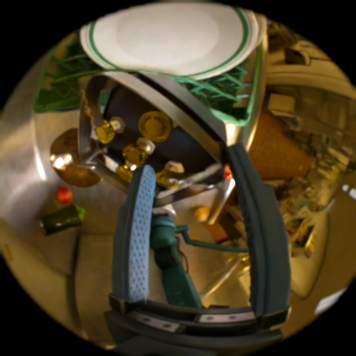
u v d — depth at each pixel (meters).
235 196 2.245
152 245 0.287
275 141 1.749
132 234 0.052
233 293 0.252
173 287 0.182
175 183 0.101
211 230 2.838
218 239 3.626
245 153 0.056
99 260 0.292
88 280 0.197
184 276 0.204
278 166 2.334
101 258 0.303
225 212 2.493
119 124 0.083
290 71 0.379
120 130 0.088
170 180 0.064
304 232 1.311
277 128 1.568
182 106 0.065
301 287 0.489
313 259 0.859
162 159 0.110
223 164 0.059
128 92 0.061
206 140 0.056
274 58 0.471
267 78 0.700
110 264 0.295
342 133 0.494
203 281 0.307
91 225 0.356
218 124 0.086
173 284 0.188
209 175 0.064
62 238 0.224
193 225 0.569
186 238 0.387
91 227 0.361
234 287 0.277
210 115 0.084
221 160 0.058
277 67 0.478
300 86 0.468
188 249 0.437
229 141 0.363
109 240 0.389
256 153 1.727
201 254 0.421
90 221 0.344
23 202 0.085
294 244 1.289
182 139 0.087
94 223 0.356
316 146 1.296
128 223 0.056
